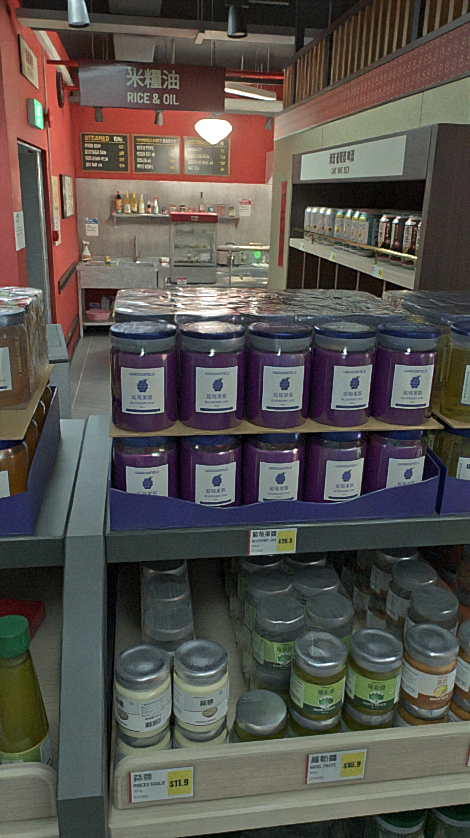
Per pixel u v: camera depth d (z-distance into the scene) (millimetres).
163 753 630
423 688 675
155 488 673
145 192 8402
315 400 690
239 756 638
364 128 2750
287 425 672
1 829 618
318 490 713
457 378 701
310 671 647
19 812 619
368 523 714
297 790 668
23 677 610
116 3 4244
